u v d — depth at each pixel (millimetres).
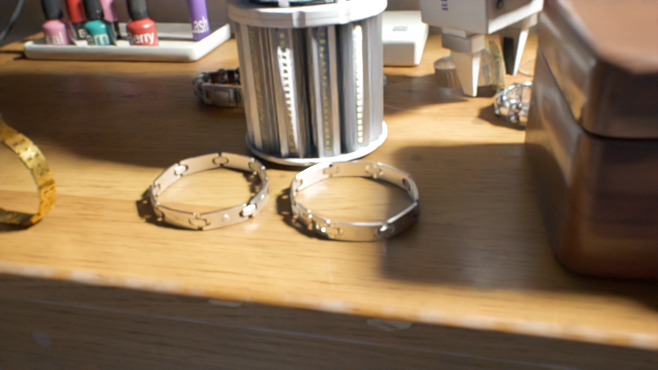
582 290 228
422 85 458
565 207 228
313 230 277
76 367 311
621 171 206
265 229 280
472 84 410
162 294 247
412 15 570
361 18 300
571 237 228
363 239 265
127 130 405
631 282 231
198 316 249
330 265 251
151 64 555
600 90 197
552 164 255
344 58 315
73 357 307
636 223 215
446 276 240
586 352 210
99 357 302
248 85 329
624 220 216
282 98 318
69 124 422
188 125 408
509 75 438
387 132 378
